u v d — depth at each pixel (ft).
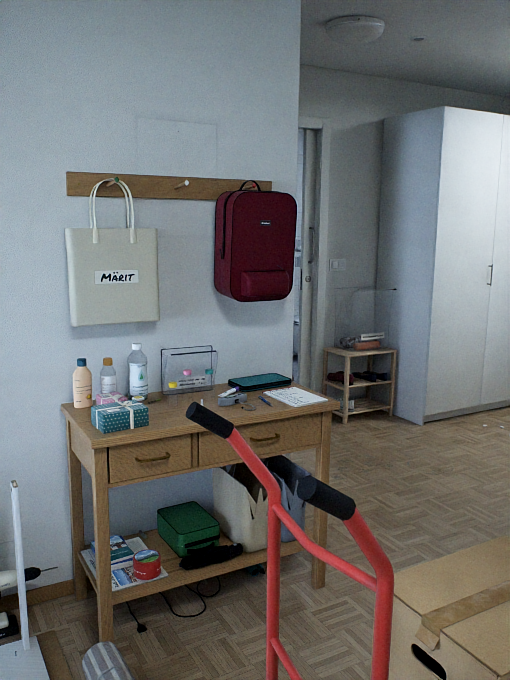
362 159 14.544
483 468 11.830
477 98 15.973
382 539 9.129
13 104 6.458
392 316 14.892
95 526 6.315
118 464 6.256
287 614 7.348
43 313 6.971
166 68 7.171
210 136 7.574
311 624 7.168
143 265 7.124
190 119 7.415
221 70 7.498
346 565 2.973
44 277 6.910
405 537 9.193
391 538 9.161
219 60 7.464
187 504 8.030
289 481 8.143
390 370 14.853
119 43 6.869
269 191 7.476
